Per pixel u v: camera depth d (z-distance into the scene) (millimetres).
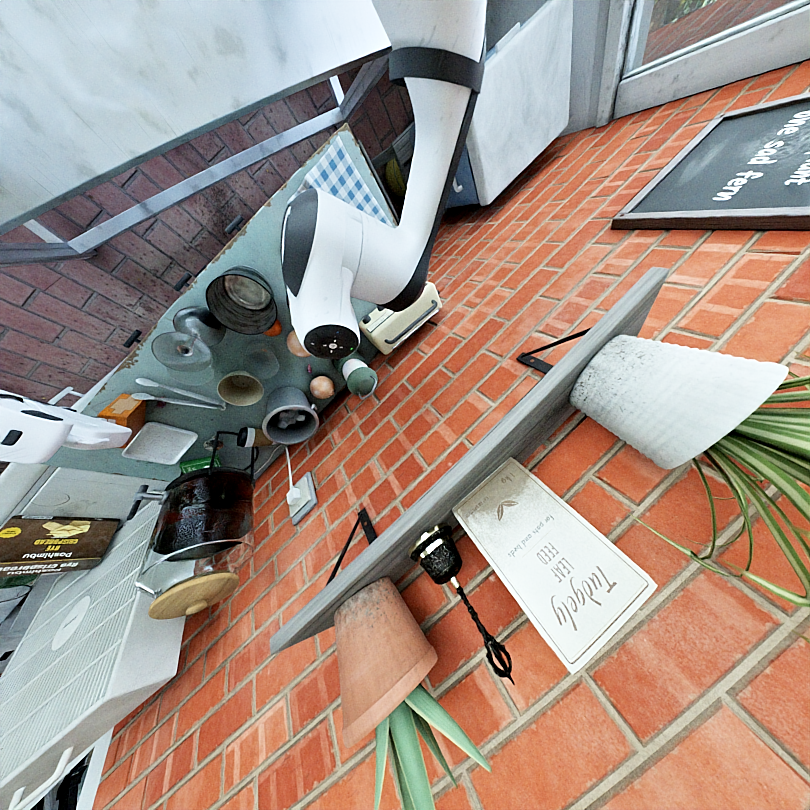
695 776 177
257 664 444
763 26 467
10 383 817
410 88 179
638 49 626
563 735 223
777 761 163
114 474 550
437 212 232
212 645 534
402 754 192
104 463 509
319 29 428
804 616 188
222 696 448
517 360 481
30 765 310
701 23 531
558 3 534
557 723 229
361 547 455
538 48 570
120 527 615
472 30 141
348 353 288
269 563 565
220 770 376
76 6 301
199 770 397
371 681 215
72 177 378
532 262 604
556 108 689
